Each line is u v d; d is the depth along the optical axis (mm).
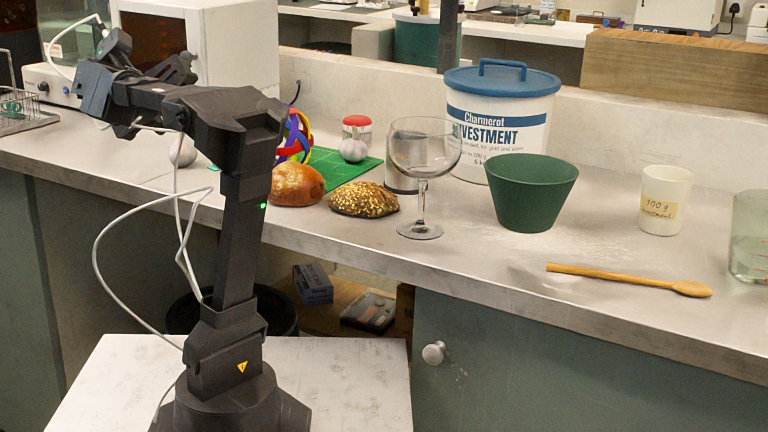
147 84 882
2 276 1670
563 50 3802
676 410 975
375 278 2945
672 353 925
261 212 802
